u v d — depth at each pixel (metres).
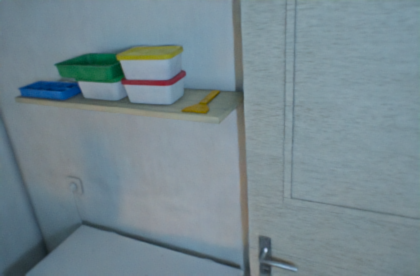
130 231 1.707
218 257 1.520
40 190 1.895
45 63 1.489
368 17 0.797
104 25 1.281
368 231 1.016
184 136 1.332
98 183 1.662
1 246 1.856
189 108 1.035
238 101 1.094
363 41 0.821
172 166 1.420
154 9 1.170
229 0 1.052
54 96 1.234
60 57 1.438
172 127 1.339
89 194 1.726
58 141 1.662
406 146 0.879
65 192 1.805
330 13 0.824
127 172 1.547
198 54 1.168
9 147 1.836
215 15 1.089
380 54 0.818
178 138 1.348
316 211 1.056
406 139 0.872
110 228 1.766
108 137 1.508
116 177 1.591
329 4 0.817
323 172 0.995
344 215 1.025
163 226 1.590
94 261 1.467
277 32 0.888
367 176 0.950
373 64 0.832
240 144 1.241
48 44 1.437
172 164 1.415
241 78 1.138
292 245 1.143
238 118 1.202
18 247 1.951
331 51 0.857
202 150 1.323
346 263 1.090
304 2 0.836
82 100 1.205
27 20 1.433
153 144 1.415
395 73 0.822
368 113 0.882
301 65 0.898
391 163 0.910
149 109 1.070
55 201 1.877
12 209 1.892
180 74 1.108
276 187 1.077
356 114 0.895
